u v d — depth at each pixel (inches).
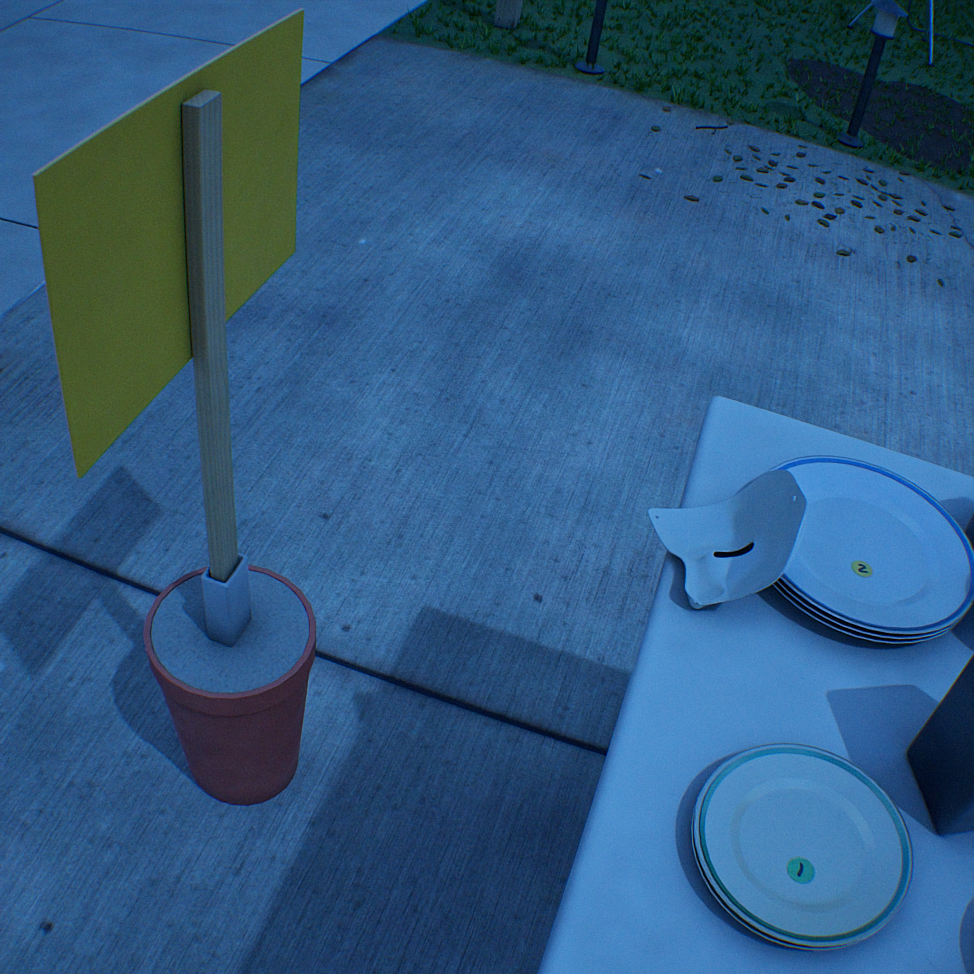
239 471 80.15
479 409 89.49
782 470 36.94
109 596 69.36
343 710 65.42
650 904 27.61
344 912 55.30
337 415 86.55
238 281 42.94
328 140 125.17
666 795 30.35
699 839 28.46
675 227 119.18
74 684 63.65
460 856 58.93
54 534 72.72
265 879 56.06
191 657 51.50
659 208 122.28
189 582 55.08
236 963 52.01
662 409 92.87
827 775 30.72
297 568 73.69
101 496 76.17
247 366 89.89
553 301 103.65
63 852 54.97
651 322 103.21
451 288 103.05
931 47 191.27
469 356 94.96
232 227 40.74
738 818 29.40
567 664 70.52
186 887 54.86
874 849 28.93
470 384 91.91
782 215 126.04
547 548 78.37
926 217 133.47
